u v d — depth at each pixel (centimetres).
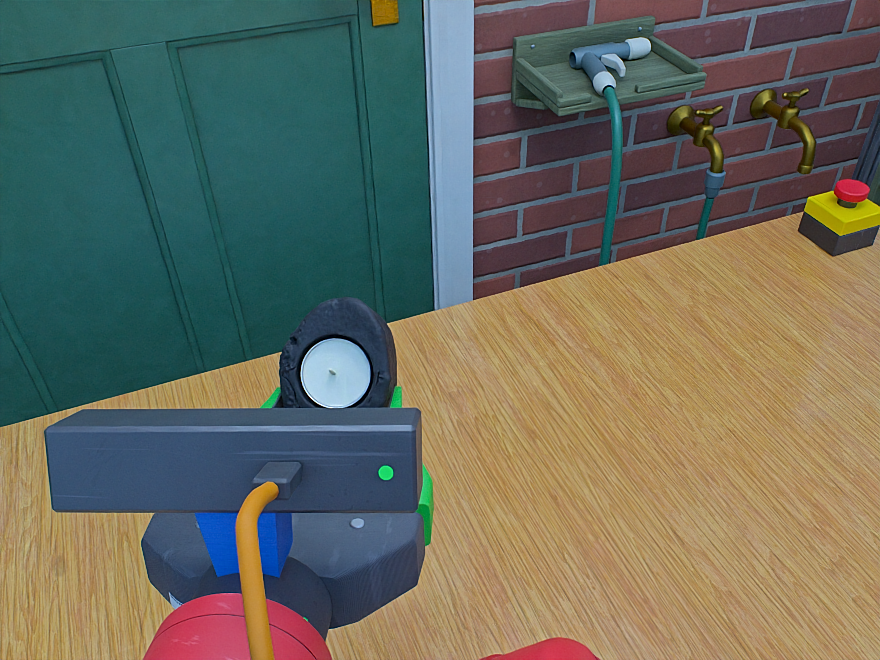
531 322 93.3
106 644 63.4
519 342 90.5
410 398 84.0
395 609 65.2
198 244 129.8
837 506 72.1
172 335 140.4
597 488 74.3
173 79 112.4
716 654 61.7
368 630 63.8
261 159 125.9
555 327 92.5
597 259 164.7
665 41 137.8
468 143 133.8
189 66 113.3
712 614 64.2
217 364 146.3
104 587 67.3
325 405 43.3
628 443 78.5
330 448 25.4
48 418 82.9
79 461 25.9
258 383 86.3
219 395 85.0
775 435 78.9
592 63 123.4
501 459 77.3
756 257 102.4
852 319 92.4
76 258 125.1
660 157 153.7
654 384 84.8
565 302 96.0
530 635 63.2
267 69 117.5
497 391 84.5
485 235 150.1
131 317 135.2
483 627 63.8
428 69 125.2
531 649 16.2
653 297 96.4
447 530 71.0
